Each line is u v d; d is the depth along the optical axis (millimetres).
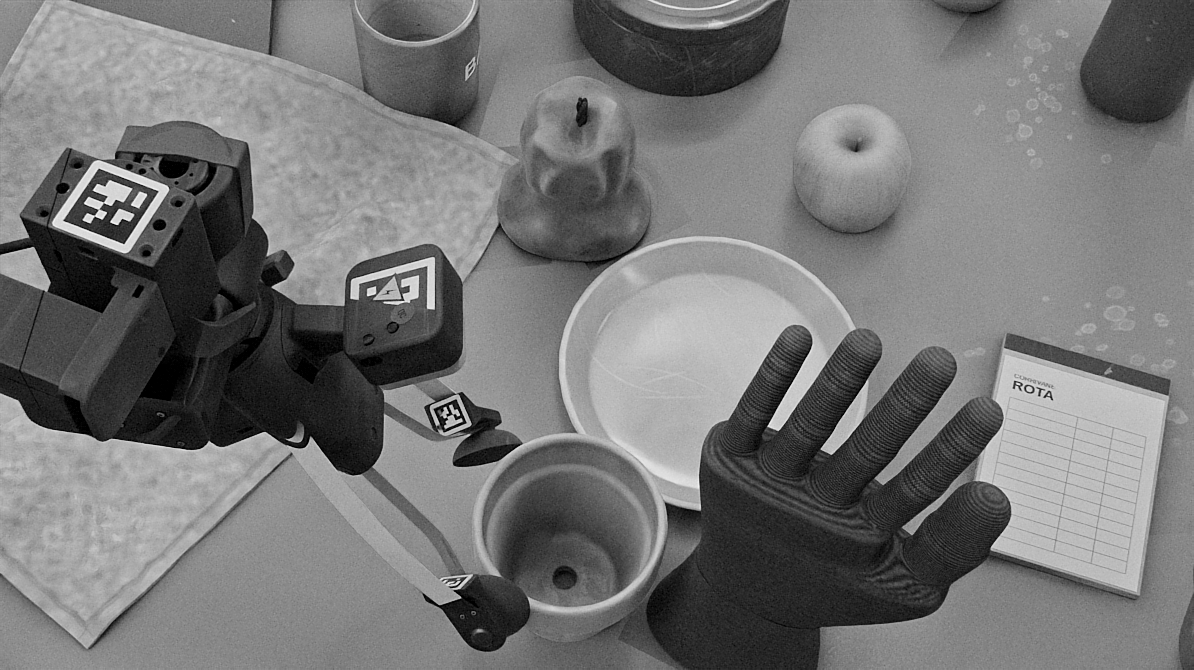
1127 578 934
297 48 1107
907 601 734
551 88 961
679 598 859
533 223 1012
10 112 1062
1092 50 1099
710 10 1049
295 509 940
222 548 926
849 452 680
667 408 979
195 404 604
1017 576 940
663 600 885
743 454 716
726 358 998
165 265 554
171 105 1064
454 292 699
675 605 867
